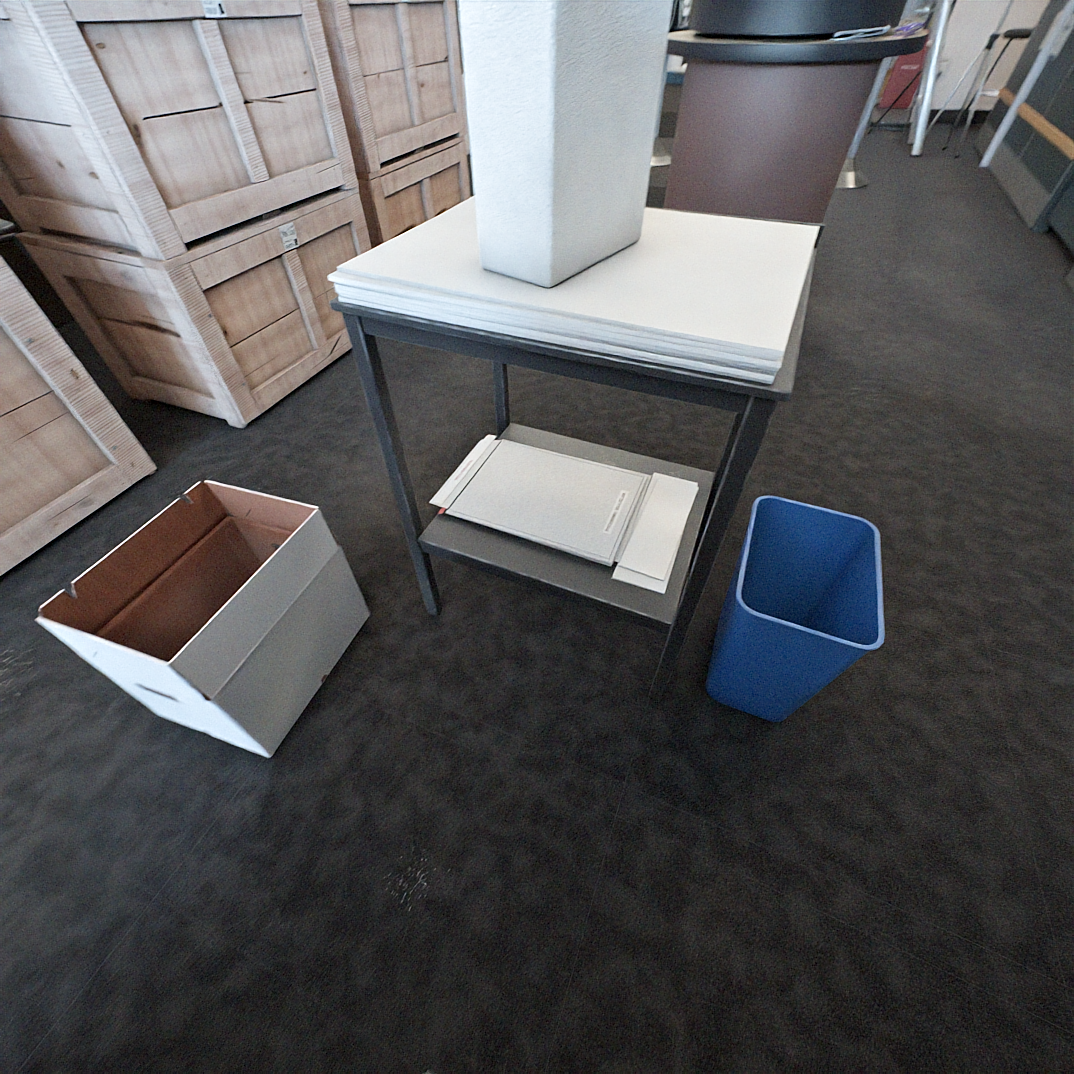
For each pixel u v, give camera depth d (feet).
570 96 1.499
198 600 3.246
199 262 4.381
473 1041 2.199
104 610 2.709
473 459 3.499
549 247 1.729
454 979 2.330
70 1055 2.200
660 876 2.589
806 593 3.327
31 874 2.632
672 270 1.949
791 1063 2.159
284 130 4.852
